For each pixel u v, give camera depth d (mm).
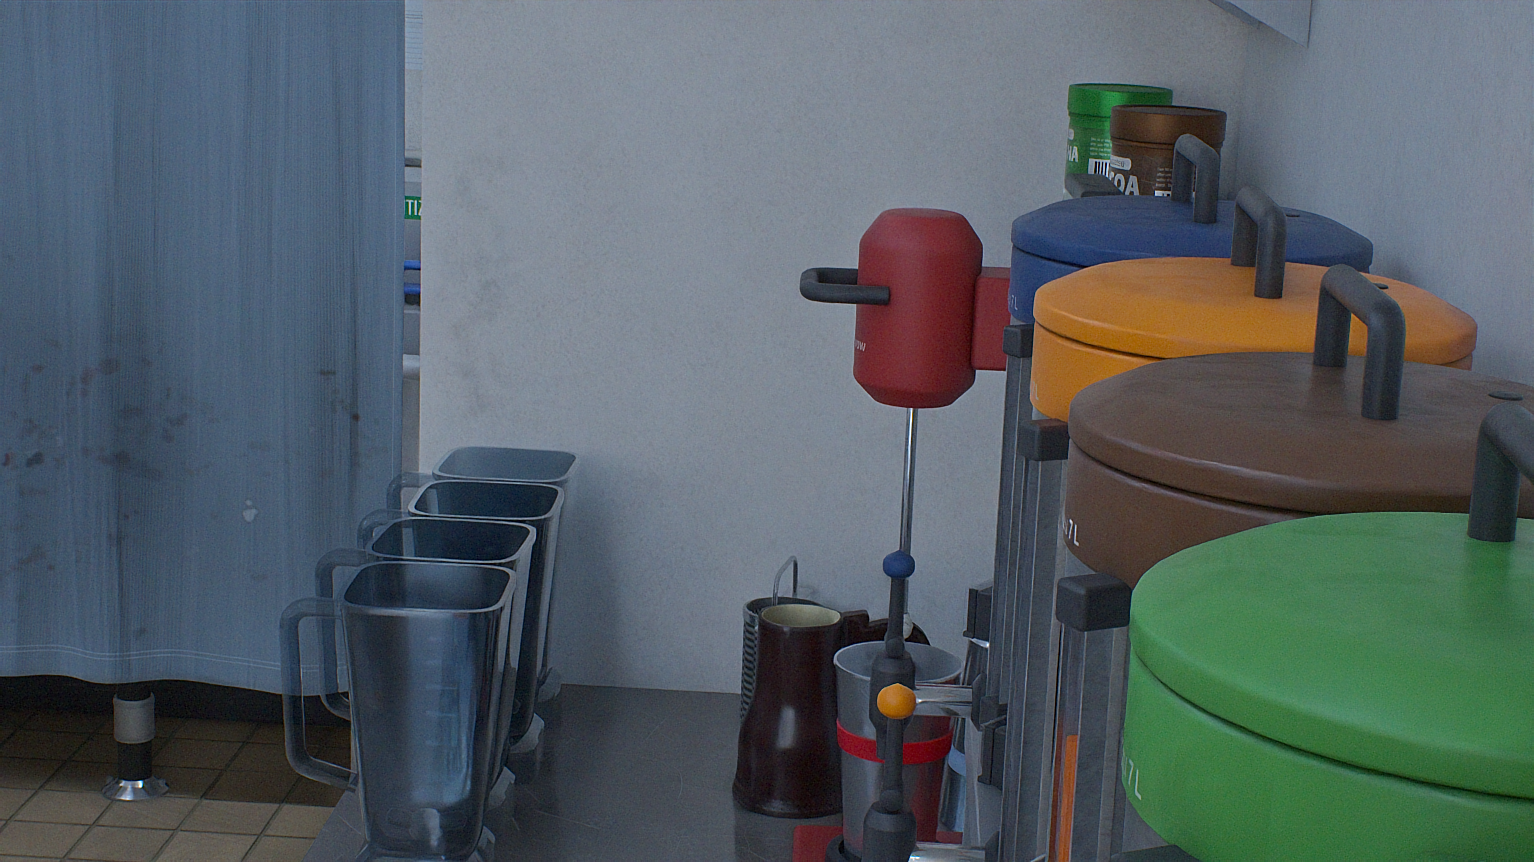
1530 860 587
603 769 2147
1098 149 2110
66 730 4761
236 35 2294
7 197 2352
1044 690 1206
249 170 2323
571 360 2305
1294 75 1930
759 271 2277
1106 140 2106
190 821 4332
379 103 2322
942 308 1745
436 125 2264
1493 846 589
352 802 2047
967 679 2023
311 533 2397
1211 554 710
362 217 2348
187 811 4378
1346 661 619
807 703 2044
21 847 4188
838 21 2222
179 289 2376
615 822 2027
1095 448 921
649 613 2356
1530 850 587
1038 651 1199
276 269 2343
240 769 4592
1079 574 947
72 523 2422
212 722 4838
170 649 2457
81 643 2444
